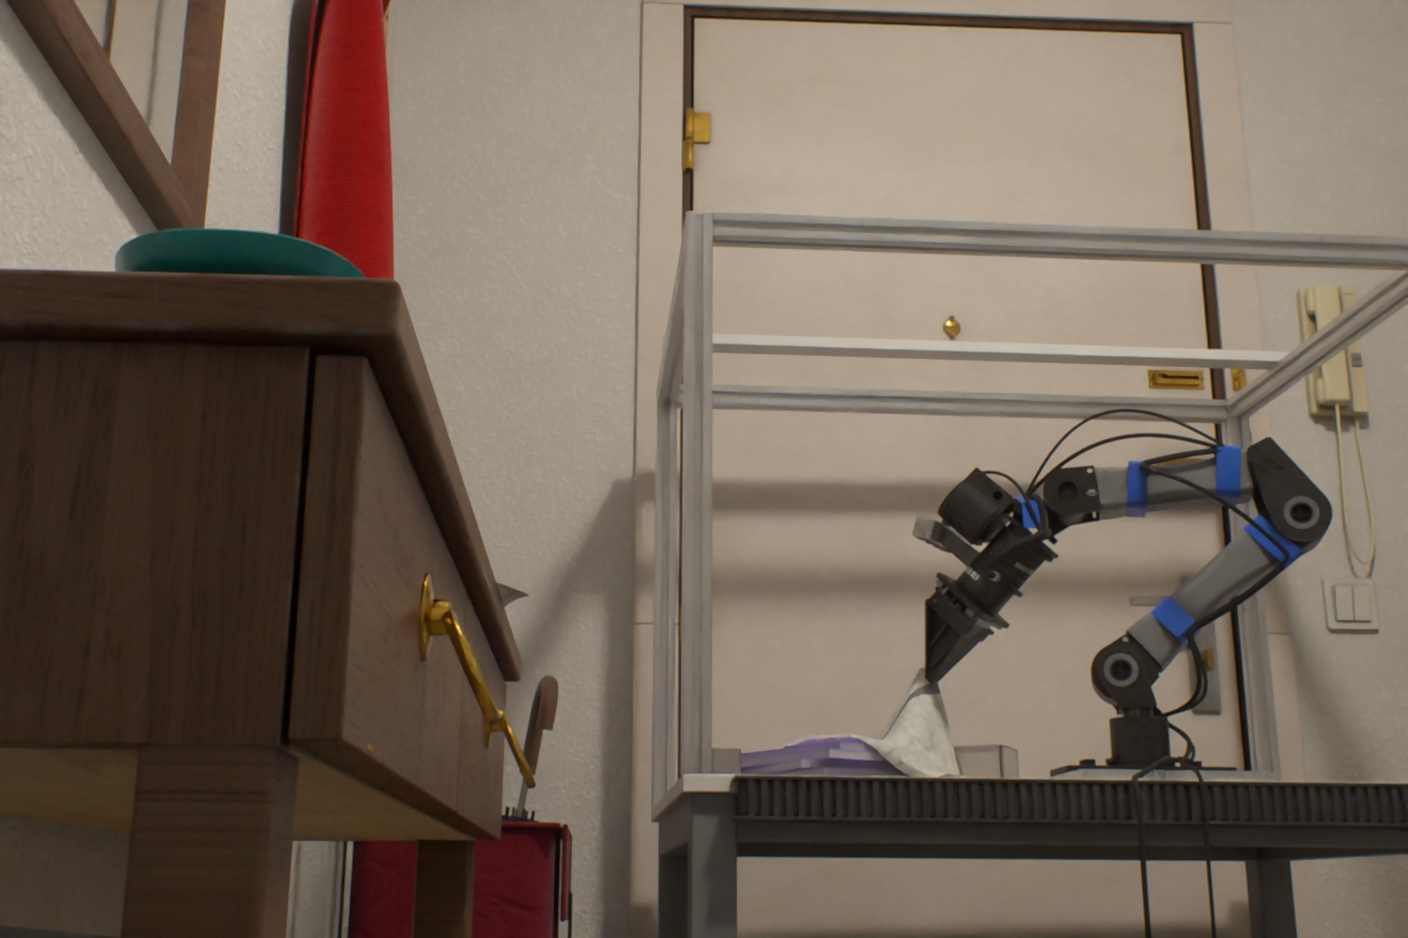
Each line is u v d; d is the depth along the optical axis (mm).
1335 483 2502
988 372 2523
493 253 2529
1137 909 2311
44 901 1046
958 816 1555
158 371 538
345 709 515
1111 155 2638
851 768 1713
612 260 2536
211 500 527
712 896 1553
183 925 492
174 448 531
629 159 2586
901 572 2428
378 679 589
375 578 576
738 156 2602
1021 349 2183
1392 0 2746
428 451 673
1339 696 2410
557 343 2494
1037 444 2495
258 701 510
